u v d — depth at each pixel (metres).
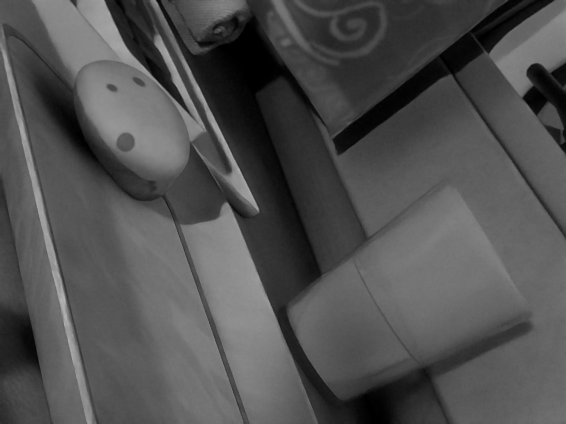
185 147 0.396
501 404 0.530
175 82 0.546
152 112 0.387
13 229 0.293
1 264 0.286
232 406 0.375
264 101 0.857
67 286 0.305
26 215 0.282
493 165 0.639
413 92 0.729
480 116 0.678
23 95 0.362
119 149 0.378
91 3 0.490
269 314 0.430
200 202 0.466
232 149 0.668
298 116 0.816
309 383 0.510
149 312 0.353
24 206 0.284
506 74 0.778
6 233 0.300
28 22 0.406
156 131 0.385
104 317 0.317
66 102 0.401
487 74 0.714
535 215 0.595
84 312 0.305
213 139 0.612
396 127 0.715
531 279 0.568
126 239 0.374
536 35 0.773
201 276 0.431
